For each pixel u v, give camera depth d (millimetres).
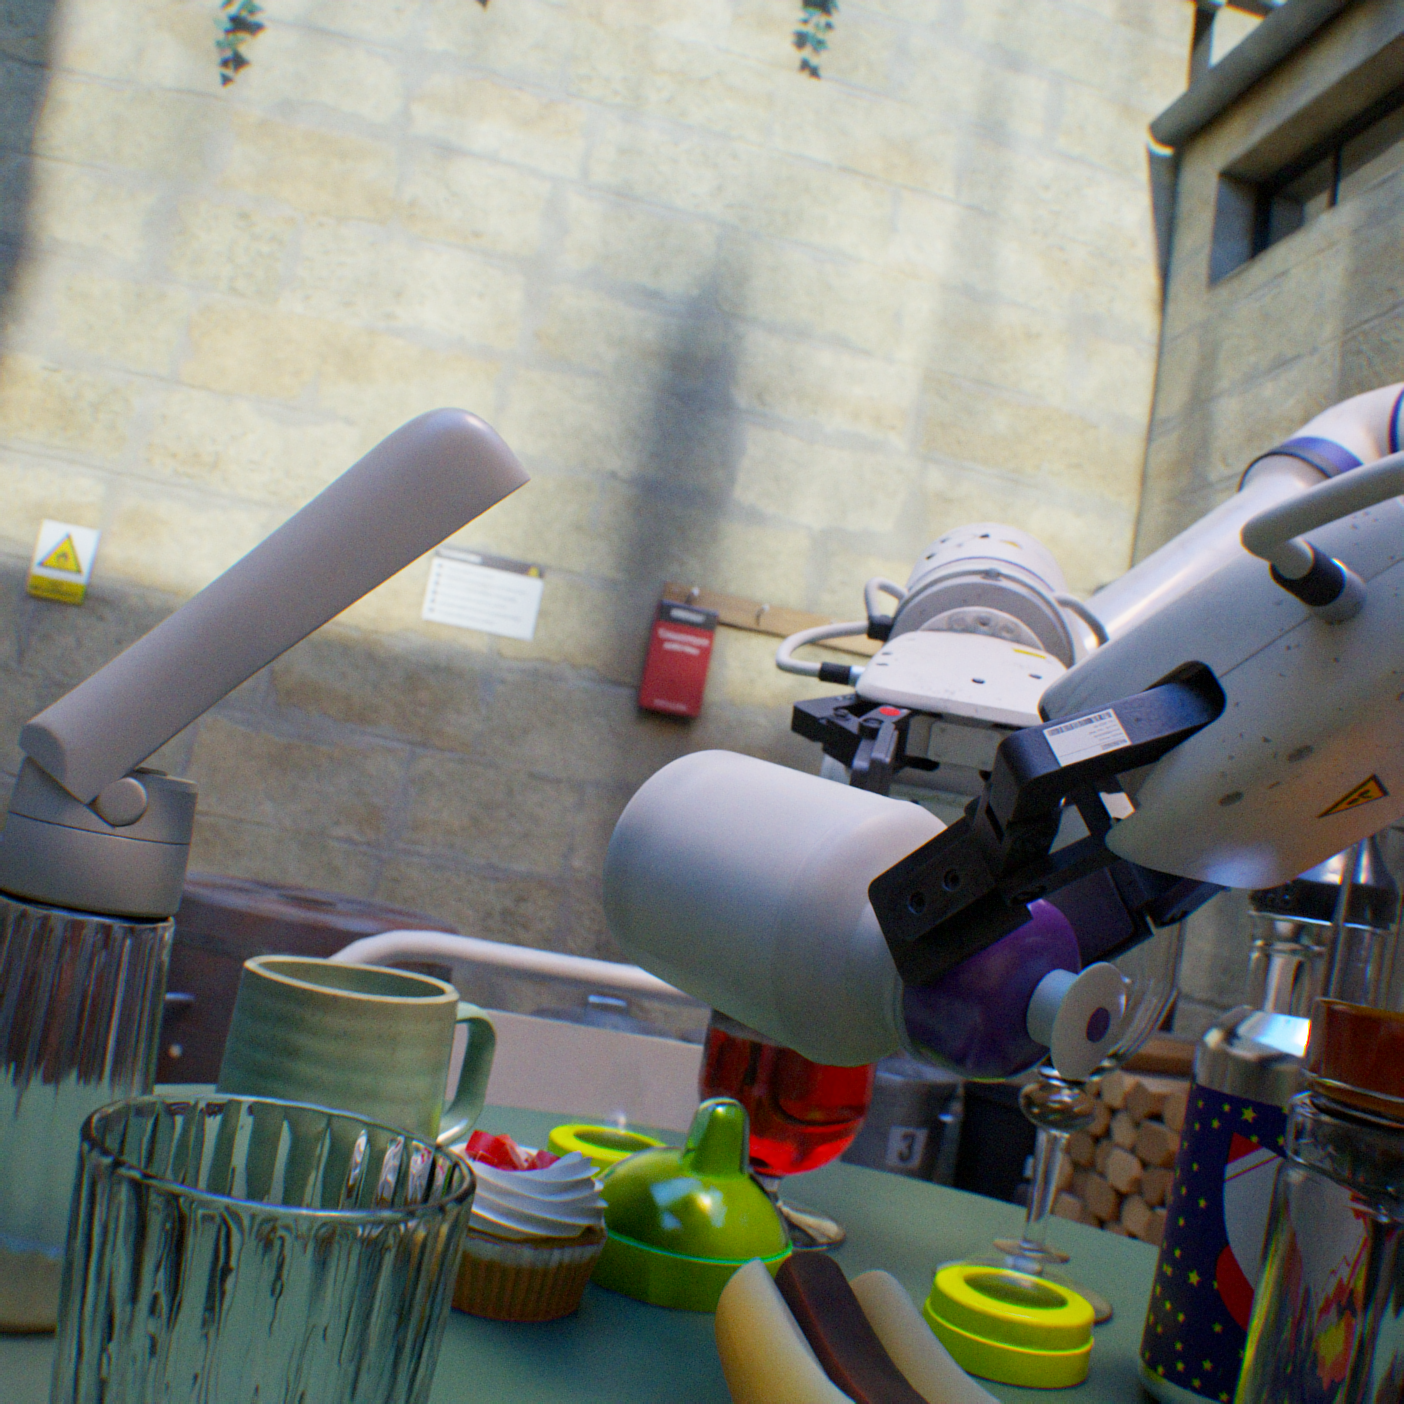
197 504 3390
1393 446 1036
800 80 3833
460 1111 526
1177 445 3776
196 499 3391
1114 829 290
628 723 3579
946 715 552
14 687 3262
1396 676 257
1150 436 3958
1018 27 4001
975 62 3956
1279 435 3270
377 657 3454
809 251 3794
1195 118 3849
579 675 3563
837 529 3744
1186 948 3227
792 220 3791
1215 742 276
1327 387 3096
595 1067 936
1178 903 357
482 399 3564
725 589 3665
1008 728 558
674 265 3707
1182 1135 445
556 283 3630
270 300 3467
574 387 3619
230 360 3433
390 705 3453
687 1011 3554
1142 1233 2560
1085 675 302
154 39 3450
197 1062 1893
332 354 3488
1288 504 225
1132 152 4049
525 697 3526
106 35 3425
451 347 3558
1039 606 640
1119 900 368
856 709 574
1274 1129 410
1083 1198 2835
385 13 3591
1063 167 3989
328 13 3557
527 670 3534
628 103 3713
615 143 3695
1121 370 3973
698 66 3767
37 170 3363
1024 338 3913
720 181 3753
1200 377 3719
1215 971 3082
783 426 3735
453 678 3491
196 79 3465
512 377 3585
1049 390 3918
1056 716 306
